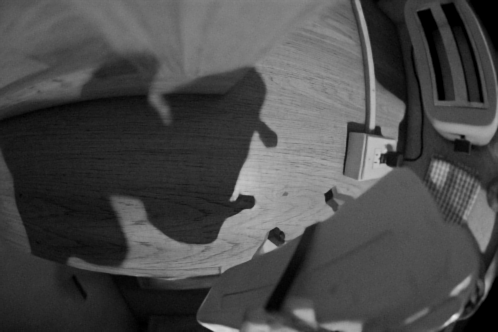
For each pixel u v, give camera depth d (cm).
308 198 24.1
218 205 21.5
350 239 6.9
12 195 14.7
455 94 7.0
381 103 23.9
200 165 20.0
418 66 12.3
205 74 10.8
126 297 146.7
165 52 6.8
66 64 6.0
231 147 20.2
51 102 12.1
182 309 164.2
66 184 17.1
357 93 22.2
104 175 18.0
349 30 19.5
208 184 20.7
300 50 19.1
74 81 8.9
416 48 11.3
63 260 19.0
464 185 9.4
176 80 12.0
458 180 11.0
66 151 16.3
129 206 19.4
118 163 18.1
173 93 17.0
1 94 5.5
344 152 23.8
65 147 16.2
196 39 5.8
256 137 20.5
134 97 16.9
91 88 10.9
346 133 23.2
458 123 7.5
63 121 15.5
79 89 10.4
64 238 18.3
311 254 8.7
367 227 6.4
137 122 17.6
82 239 19.0
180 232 21.4
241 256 24.2
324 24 18.7
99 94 13.6
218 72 10.3
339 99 21.7
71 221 18.1
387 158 20.8
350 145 22.9
